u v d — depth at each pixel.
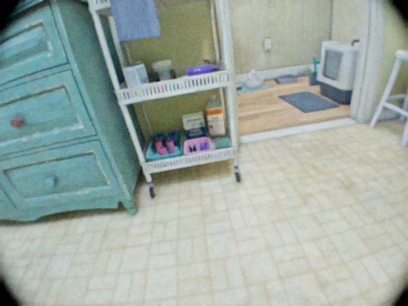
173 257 0.687
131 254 0.716
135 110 1.091
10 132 0.631
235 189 0.929
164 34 0.925
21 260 0.726
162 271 0.648
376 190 0.785
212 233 0.748
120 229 0.823
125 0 0.542
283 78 2.439
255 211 0.805
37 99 0.594
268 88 2.175
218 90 1.044
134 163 0.930
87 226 0.859
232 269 0.623
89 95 0.616
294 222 0.733
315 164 0.993
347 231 0.661
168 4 0.802
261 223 0.753
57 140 0.663
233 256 0.660
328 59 1.581
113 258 0.710
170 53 0.970
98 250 0.746
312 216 0.741
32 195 0.772
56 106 0.608
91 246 0.765
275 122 1.455
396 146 1.005
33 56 0.533
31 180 0.731
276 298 0.530
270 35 2.230
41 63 0.540
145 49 0.949
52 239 0.814
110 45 0.848
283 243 0.670
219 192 0.927
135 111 1.094
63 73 0.563
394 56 1.055
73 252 0.748
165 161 0.883
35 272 0.678
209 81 0.798
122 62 0.966
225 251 0.679
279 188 0.893
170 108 1.104
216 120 1.032
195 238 0.740
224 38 0.673
